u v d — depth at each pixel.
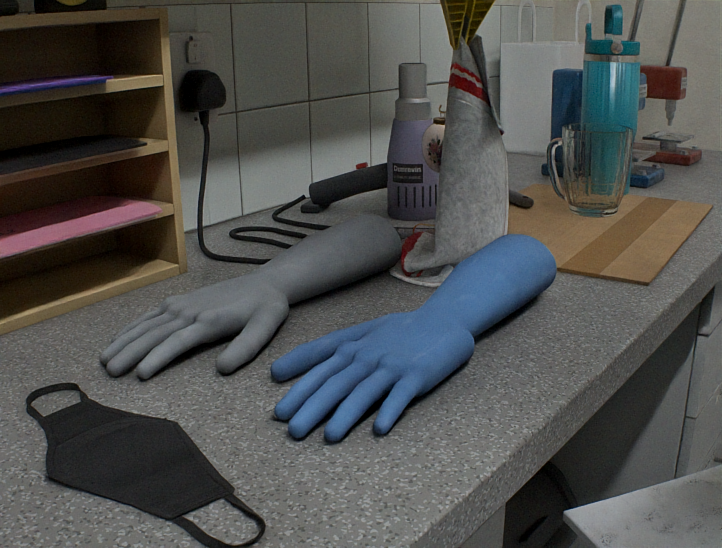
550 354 0.657
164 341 0.641
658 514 0.743
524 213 1.105
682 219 1.060
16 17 0.671
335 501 0.463
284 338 0.705
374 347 0.599
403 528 0.435
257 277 0.741
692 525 0.721
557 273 0.862
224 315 0.682
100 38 0.872
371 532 0.433
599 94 1.145
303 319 0.748
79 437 0.519
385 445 0.524
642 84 1.271
